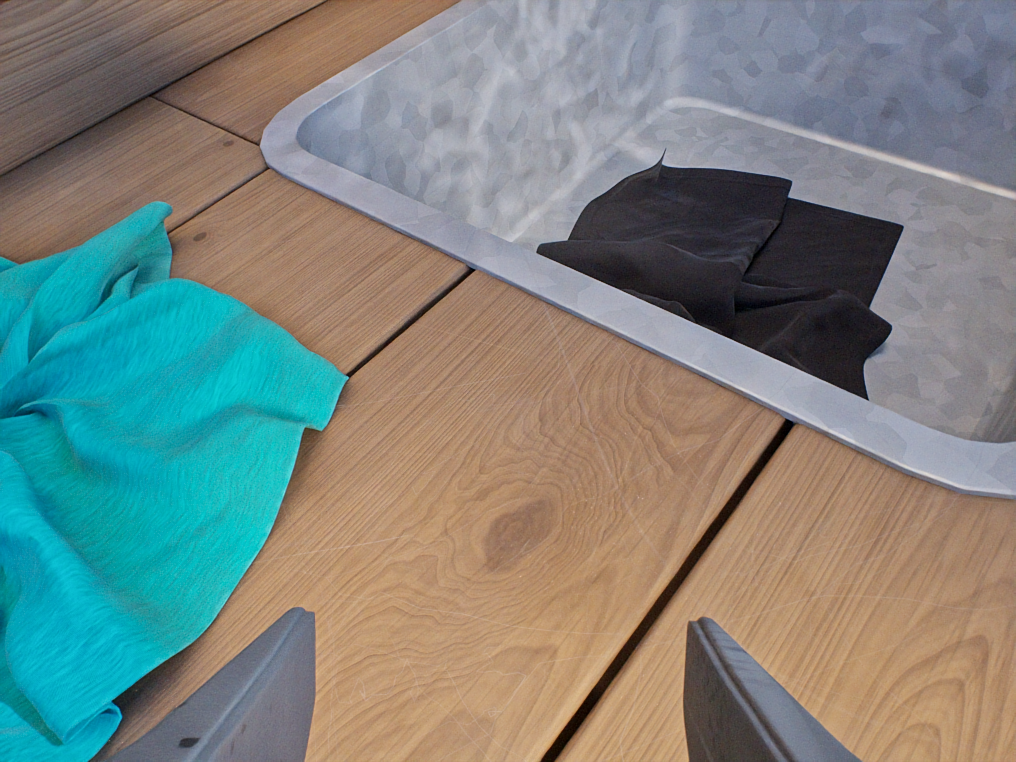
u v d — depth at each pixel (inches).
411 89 18.14
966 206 22.05
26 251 14.12
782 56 24.25
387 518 9.53
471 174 20.89
